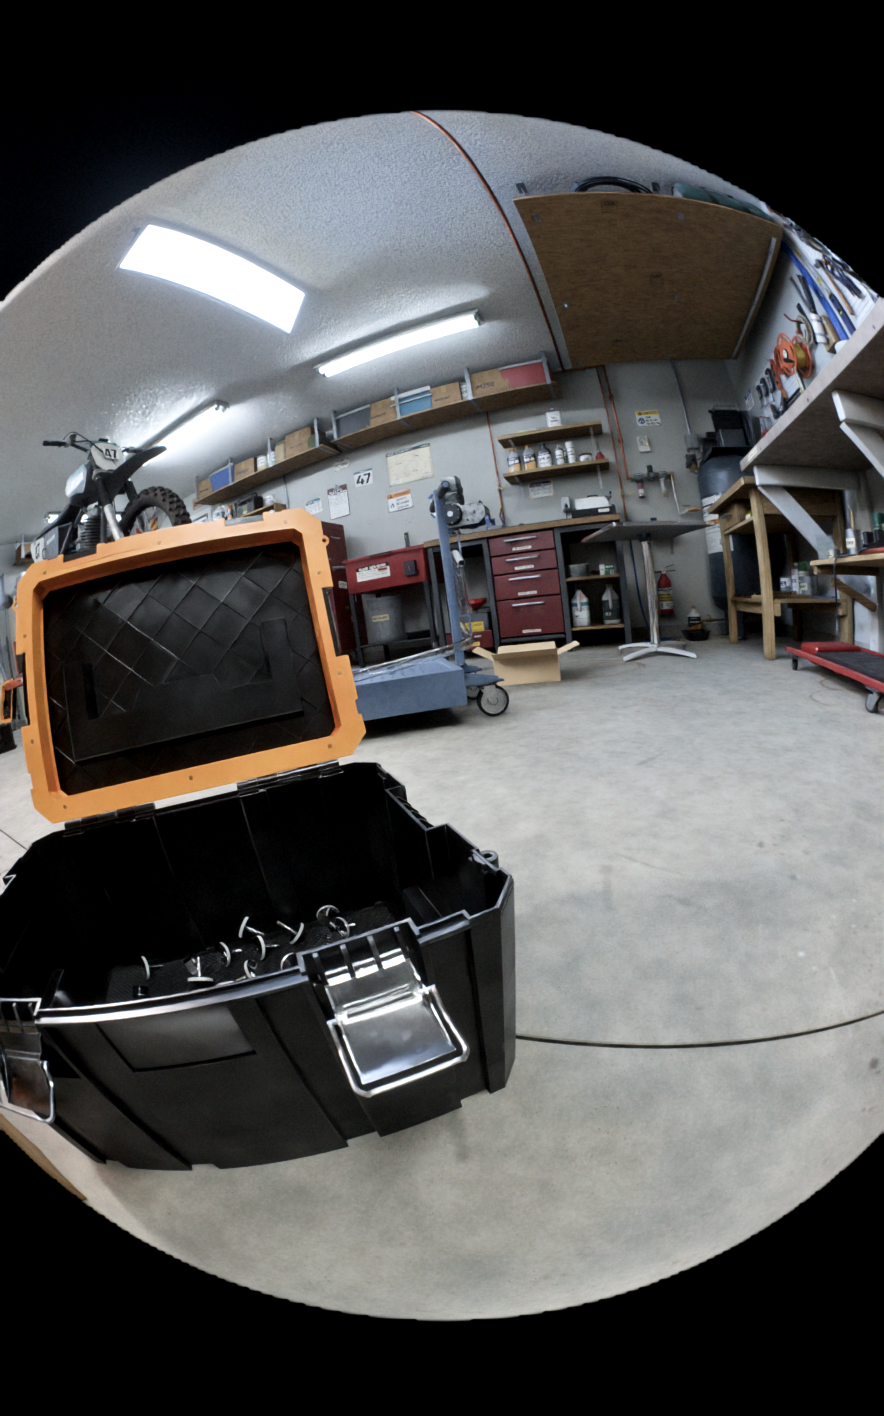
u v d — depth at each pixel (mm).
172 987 413
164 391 2322
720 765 841
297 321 2009
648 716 1270
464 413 3309
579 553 3436
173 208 633
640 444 2984
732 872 505
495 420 3353
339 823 539
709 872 519
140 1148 166
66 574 443
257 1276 77
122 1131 160
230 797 488
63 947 352
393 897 571
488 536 3010
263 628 542
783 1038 252
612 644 3202
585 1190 177
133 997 368
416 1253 136
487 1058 269
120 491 2035
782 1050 236
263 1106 202
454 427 3485
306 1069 217
